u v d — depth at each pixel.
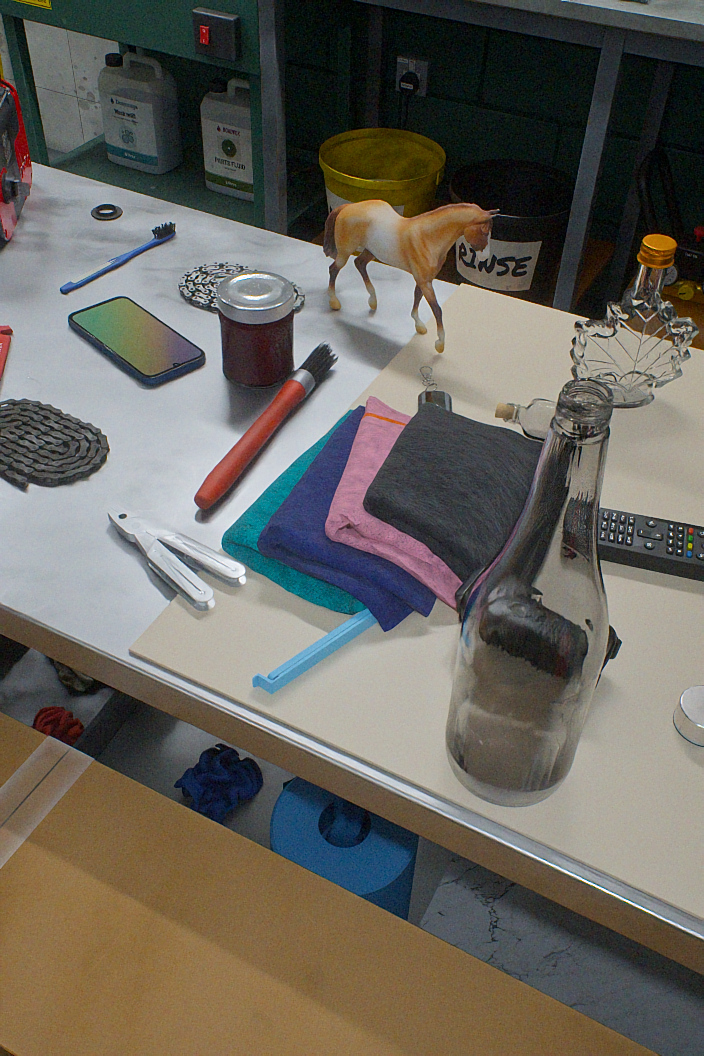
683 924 0.638
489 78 2.637
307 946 0.743
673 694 0.764
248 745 0.757
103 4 2.411
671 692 0.765
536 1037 0.702
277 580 0.832
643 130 2.471
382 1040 0.698
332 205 2.474
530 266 2.340
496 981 0.729
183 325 1.122
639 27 1.837
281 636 0.794
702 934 0.634
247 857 0.792
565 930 1.323
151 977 0.724
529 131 2.669
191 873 0.781
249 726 0.740
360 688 0.759
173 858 0.790
